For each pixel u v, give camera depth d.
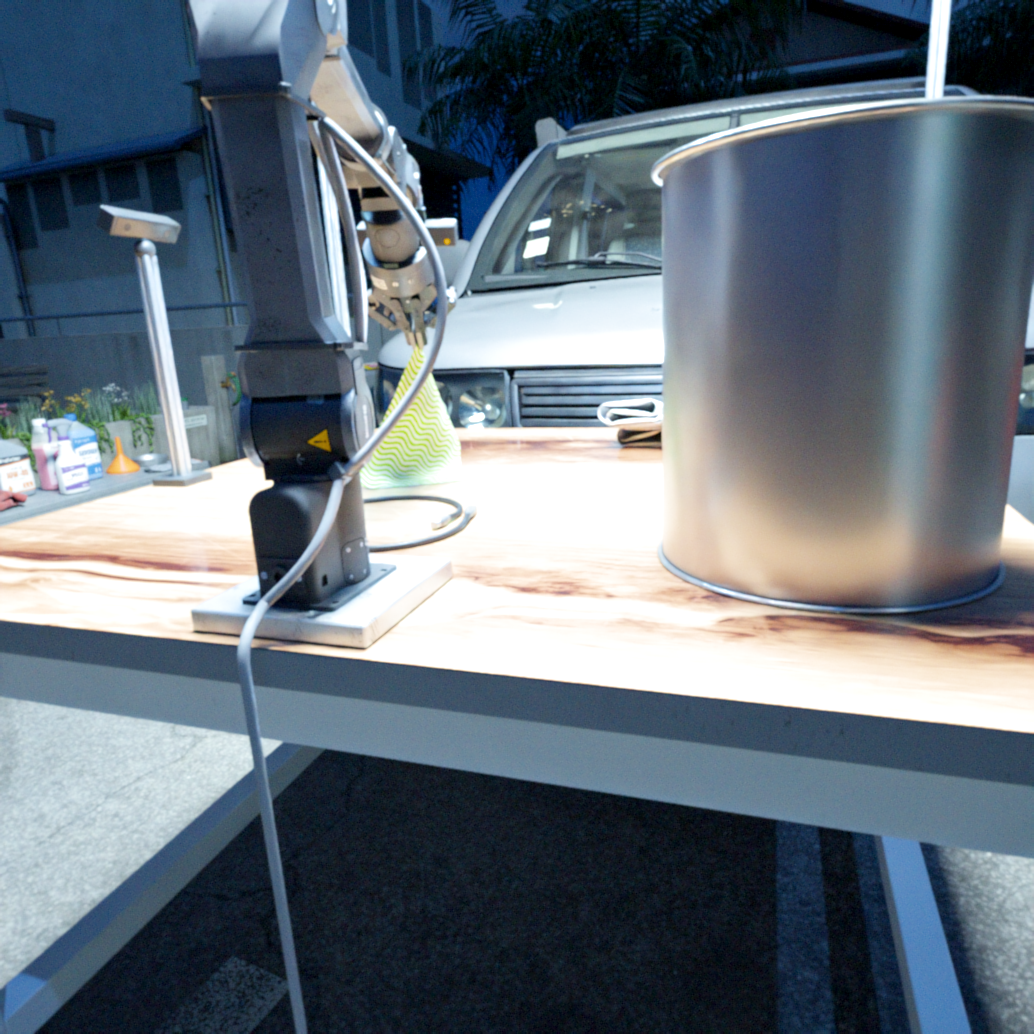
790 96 2.790
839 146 0.436
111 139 10.140
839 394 0.471
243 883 1.349
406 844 1.429
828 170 0.442
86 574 0.678
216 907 1.296
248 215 0.467
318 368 0.501
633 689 0.416
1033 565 0.573
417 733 0.486
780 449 0.495
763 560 0.520
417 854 1.400
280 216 0.466
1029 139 0.445
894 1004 1.049
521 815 1.496
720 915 1.221
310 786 1.630
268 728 0.528
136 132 9.963
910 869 0.998
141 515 0.901
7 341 7.776
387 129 0.696
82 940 0.952
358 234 0.919
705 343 0.521
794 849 1.361
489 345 1.724
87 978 0.947
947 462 0.478
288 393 0.508
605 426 1.541
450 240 0.921
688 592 0.555
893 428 0.469
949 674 0.412
